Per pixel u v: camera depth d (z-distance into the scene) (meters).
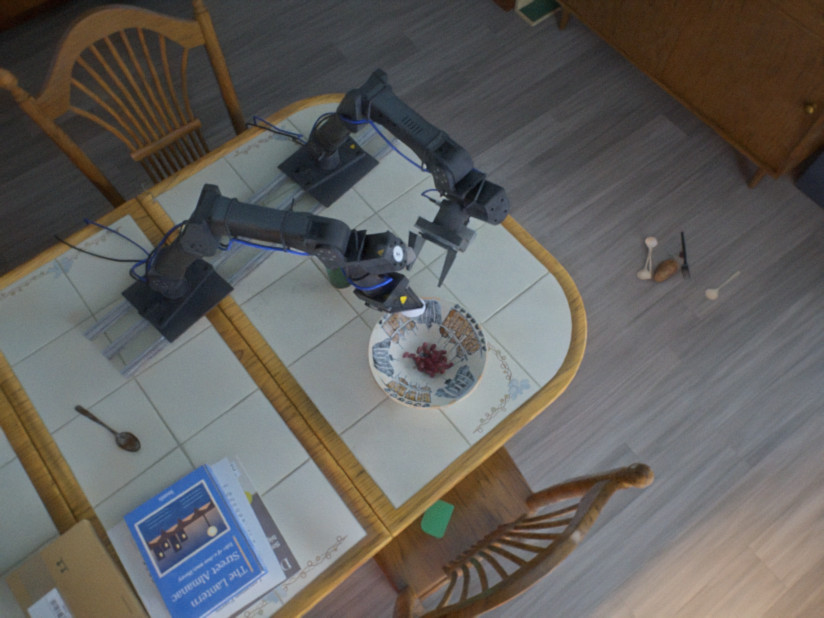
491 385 1.437
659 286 2.377
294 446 1.389
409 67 2.857
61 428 1.418
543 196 2.555
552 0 2.982
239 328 1.509
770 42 2.120
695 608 1.928
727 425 2.156
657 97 2.754
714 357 2.257
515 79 2.815
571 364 1.454
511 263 1.567
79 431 1.414
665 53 2.476
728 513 2.039
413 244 1.274
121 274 1.577
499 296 1.530
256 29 2.973
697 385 2.216
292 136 1.705
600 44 2.889
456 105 2.761
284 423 1.413
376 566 1.993
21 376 1.471
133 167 2.656
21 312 1.539
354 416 1.414
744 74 2.265
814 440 2.130
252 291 1.549
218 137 2.714
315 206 1.624
